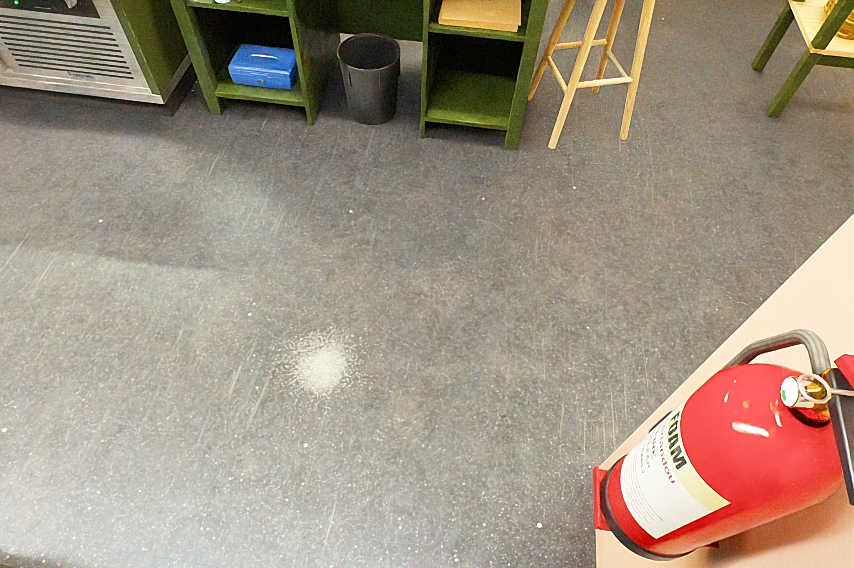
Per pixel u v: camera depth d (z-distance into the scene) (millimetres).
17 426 1505
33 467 1445
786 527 661
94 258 1830
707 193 2075
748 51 2611
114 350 1642
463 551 1359
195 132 2190
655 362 1667
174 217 1939
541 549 1366
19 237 1871
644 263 1879
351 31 2435
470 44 2393
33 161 2076
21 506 1390
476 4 1856
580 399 1593
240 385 1590
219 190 2018
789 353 701
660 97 2396
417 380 1613
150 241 1876
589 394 1603
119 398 1558
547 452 1503
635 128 2275
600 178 2105
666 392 1613
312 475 1452
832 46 2081
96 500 1403
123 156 2104
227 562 1331
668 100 2385
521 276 1835
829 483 500
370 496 1426
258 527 1377
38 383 1577
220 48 2215
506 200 2027
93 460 1459
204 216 1945
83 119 2216
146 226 1913
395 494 1431
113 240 1875
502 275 1835
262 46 2204
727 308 1785
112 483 1427
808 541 620
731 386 544
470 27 1825
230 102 2300
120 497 1409
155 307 1730
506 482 1455
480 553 1357
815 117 2346
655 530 705
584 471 1477
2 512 1381
